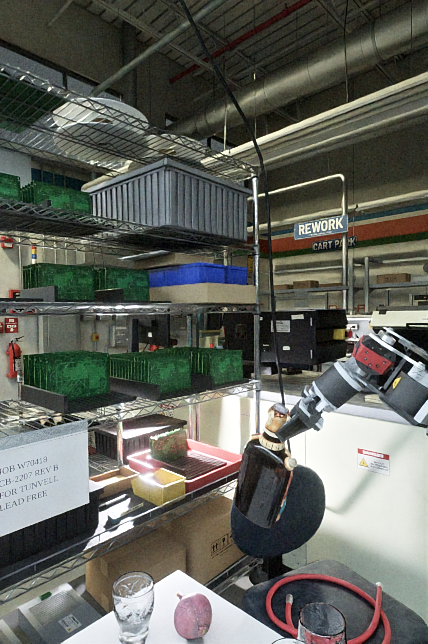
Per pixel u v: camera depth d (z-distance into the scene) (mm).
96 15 5695
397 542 1553
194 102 7094
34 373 1345
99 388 1421
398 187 6840
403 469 1530
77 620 1308
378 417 1619
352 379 604
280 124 8414
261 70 6975
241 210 1611
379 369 598
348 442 1678
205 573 1575
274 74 4974
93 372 1405
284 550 1357
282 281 8498
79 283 1424
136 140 1442
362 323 4458
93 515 1271
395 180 6870
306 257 8089
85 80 5621
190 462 1779
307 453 1814
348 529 1690
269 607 1169
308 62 4637
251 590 1265
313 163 7919
